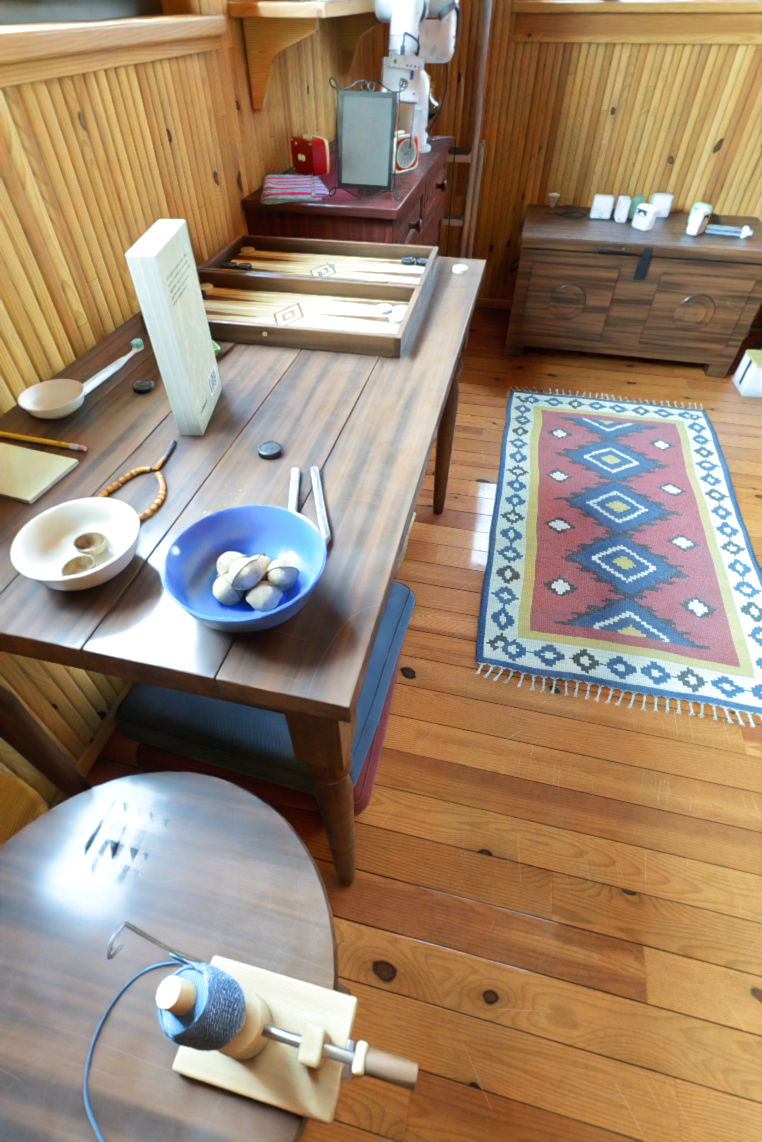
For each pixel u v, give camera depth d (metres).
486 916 1.018
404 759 1.226
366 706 1.094
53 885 0.554
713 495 1.849
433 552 1.676
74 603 0.576
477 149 2.365
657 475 1.927
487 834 1.117
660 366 2.489
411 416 0.824
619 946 0.985
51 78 0.829
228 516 0.585
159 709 1.083
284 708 0.521
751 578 1.588
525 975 0.957
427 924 1.010
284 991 0.482
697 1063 0.878
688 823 1.129
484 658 1.403
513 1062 0.880
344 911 1.025
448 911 1.024
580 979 0.953
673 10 2.035
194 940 0.521
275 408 0.841
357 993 0.941
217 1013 0.373
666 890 1.046
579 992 0.940
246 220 1.498
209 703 1.085
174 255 0.679
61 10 0.943
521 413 2.211
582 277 2.253
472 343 2.659
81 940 0.522
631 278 2.220
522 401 2.274
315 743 0.607
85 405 0.850
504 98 2.355
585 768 1.210
